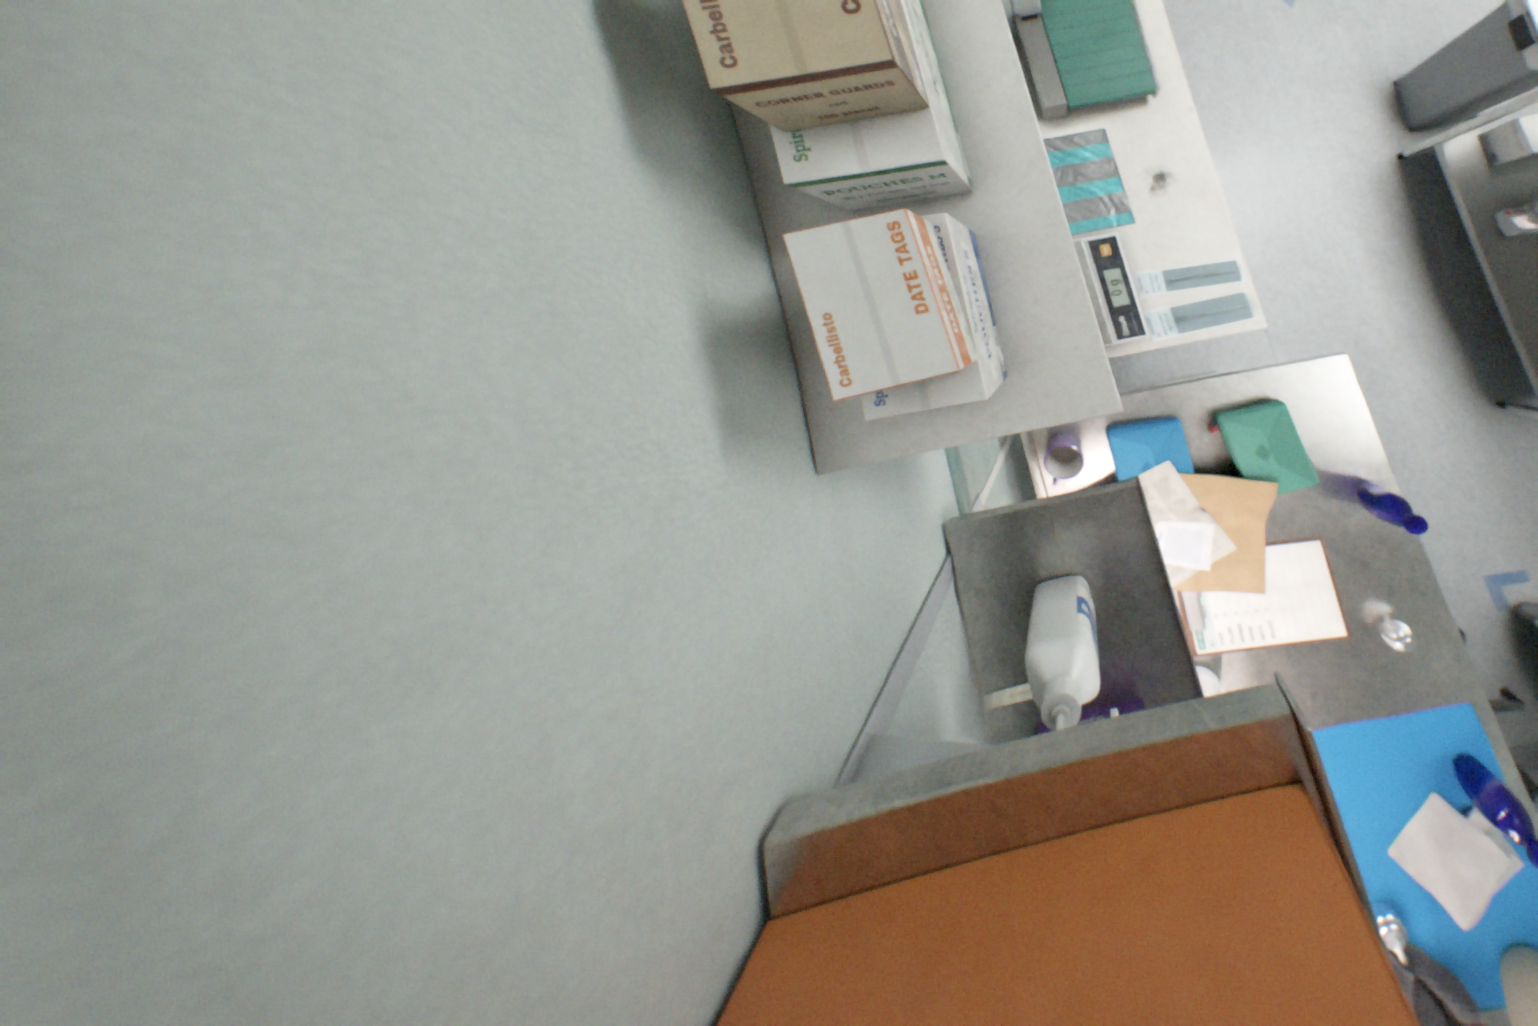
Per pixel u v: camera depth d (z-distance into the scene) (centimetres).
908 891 25.7
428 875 16.5
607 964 20.3
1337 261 192.8
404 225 19.4
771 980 23.9
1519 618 179.2
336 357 16.9
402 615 16.9
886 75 27.0
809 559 35.0
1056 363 38.7
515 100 24.7
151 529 13.6
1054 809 26.5
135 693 13.0
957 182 36.9
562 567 21.0
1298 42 202.8
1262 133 198.6
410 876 16.2
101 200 14.3
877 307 25.3
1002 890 24.8
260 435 15.3
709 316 31.9
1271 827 25.0
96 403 13.4
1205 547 95.4
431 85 21.7
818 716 32.7
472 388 19.7
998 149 40.7
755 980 24.0
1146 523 58.3
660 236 30.1
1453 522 182.4
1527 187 175.8
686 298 30.5
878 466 47.8
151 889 12.9
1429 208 195.3
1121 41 101.6
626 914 21.1
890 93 29.0
